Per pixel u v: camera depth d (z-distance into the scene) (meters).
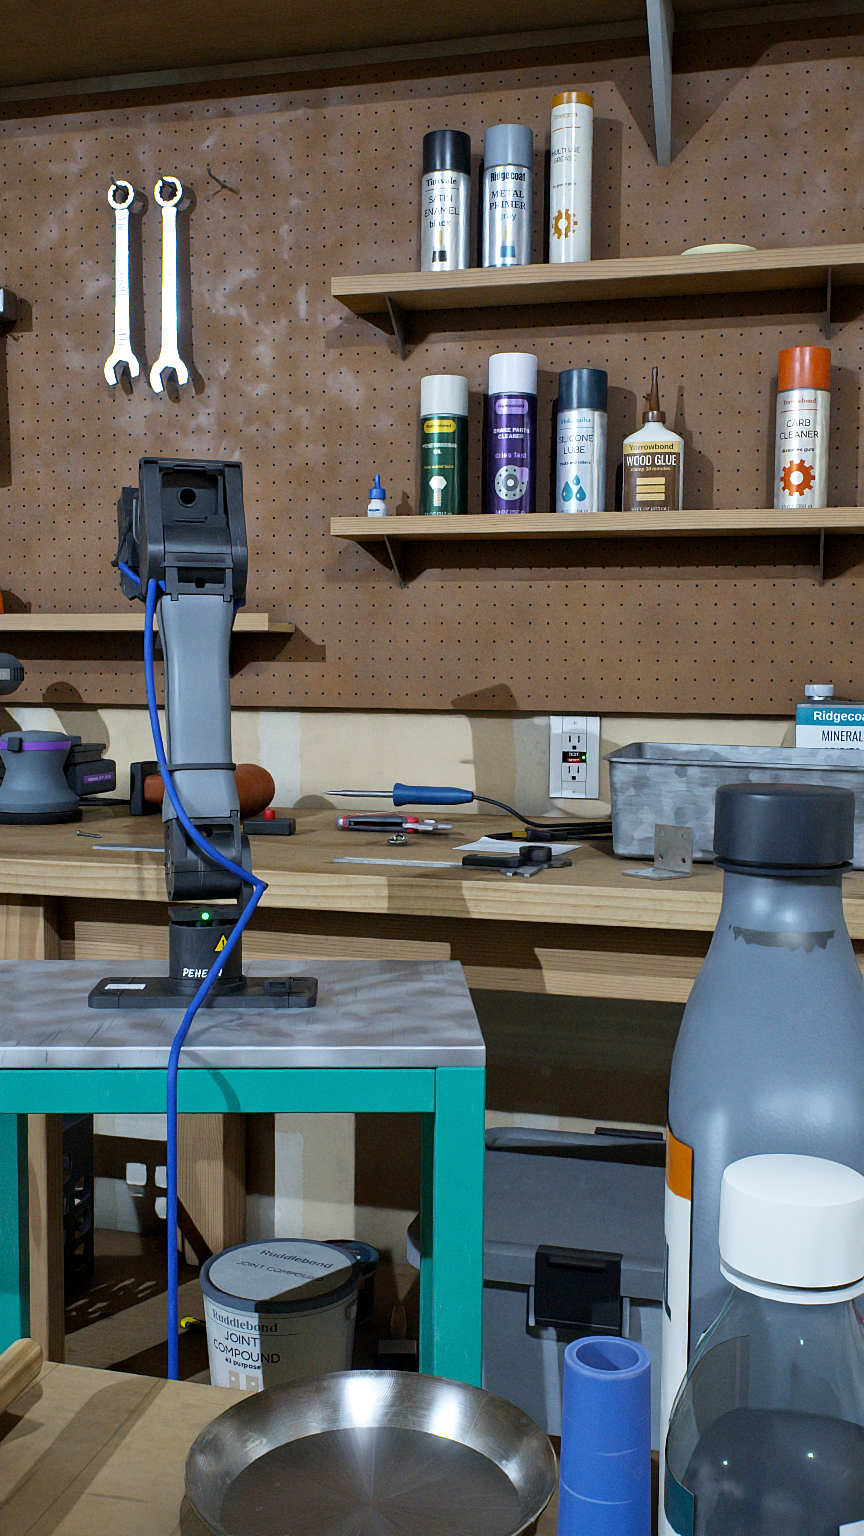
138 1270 2.116
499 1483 0.443
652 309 1.949
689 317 1.937
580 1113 2.073
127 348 2.117
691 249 1.842
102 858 1.568
